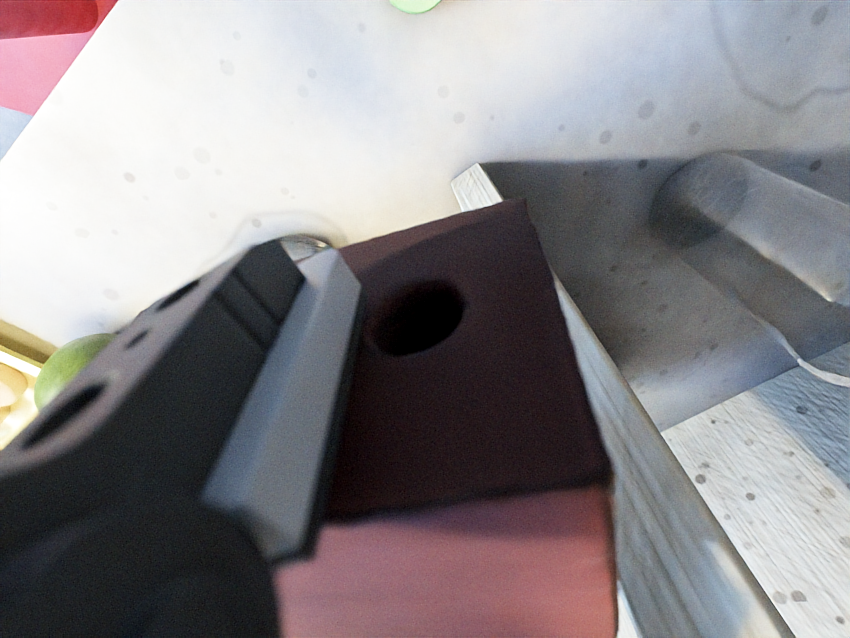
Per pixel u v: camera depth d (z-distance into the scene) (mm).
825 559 332
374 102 235
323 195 263
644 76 242
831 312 381
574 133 257
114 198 249
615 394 107
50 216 251
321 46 216
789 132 272
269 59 216
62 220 254
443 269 58
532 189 277
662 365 398
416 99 236
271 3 203
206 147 238
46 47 883
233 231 271
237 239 274
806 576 333
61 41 880
